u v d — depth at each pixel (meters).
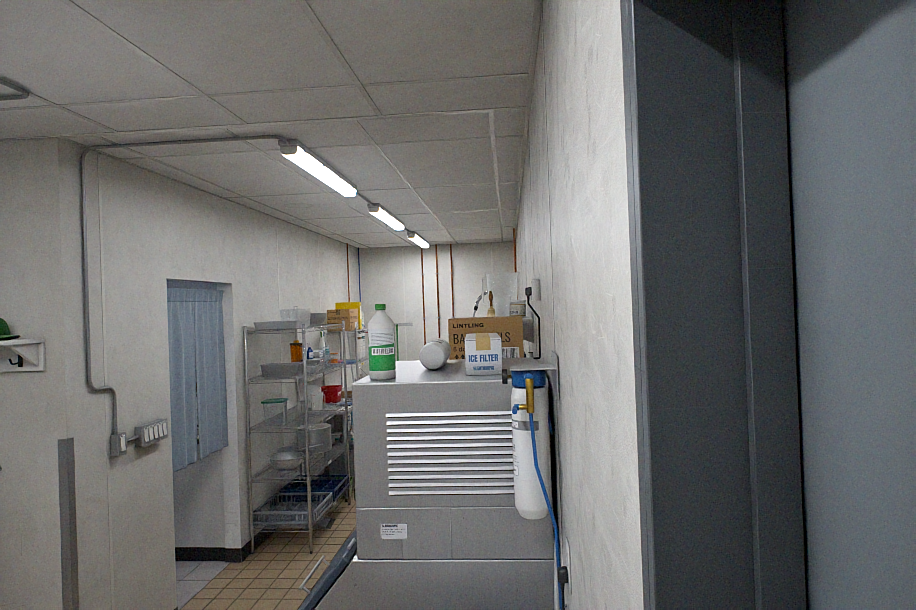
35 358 2.847
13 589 2.892
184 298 4.090
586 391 1.059
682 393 0.529
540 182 2.170
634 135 0.543
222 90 2.367
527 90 2.474
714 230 0.527
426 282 8.552
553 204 1.627
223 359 4.616
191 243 4.078
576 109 1.054
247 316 4.910
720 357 0.526
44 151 2.892
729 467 0.525
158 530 3.583
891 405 0.390
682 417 0.529
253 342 5.007
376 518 1.930
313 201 4.832
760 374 0.512
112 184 3.278
